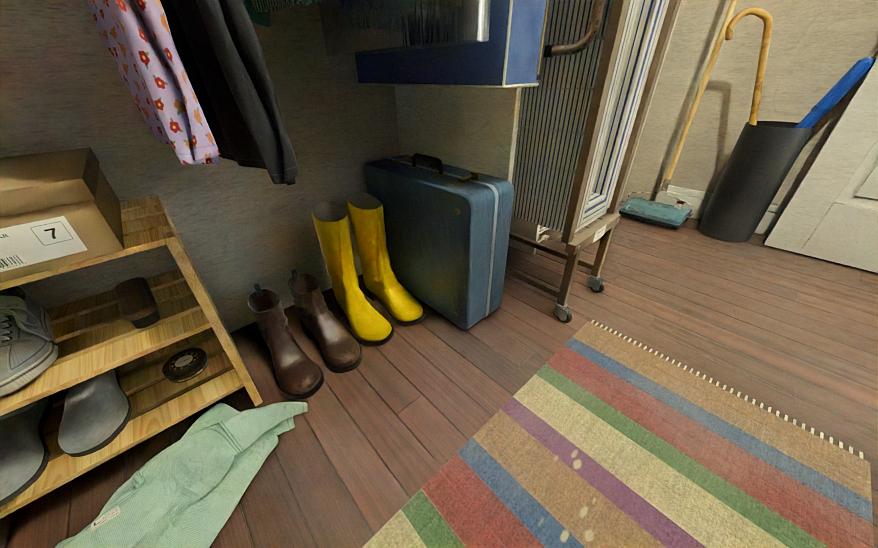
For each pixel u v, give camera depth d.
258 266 0.986
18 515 0.597
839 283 1.137
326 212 0.955
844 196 1.169
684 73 1.475
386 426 0.726
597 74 0.646
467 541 0.541
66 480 0.569
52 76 0.592
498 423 0.719
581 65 0.687
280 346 0.832
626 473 0.623
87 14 0.592
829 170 1.165
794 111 1.275
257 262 0.979
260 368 0.881
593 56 0.657
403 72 0.788
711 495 0.588
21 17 0.547
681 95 1.512
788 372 0.821
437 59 0.696
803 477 0.609
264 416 0.686
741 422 0.705
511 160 0.831
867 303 1.041
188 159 0.384
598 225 0.939
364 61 0.886
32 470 0.558
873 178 1.104
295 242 1.037
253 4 0.650
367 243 0.985
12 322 0.544
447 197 0.798
